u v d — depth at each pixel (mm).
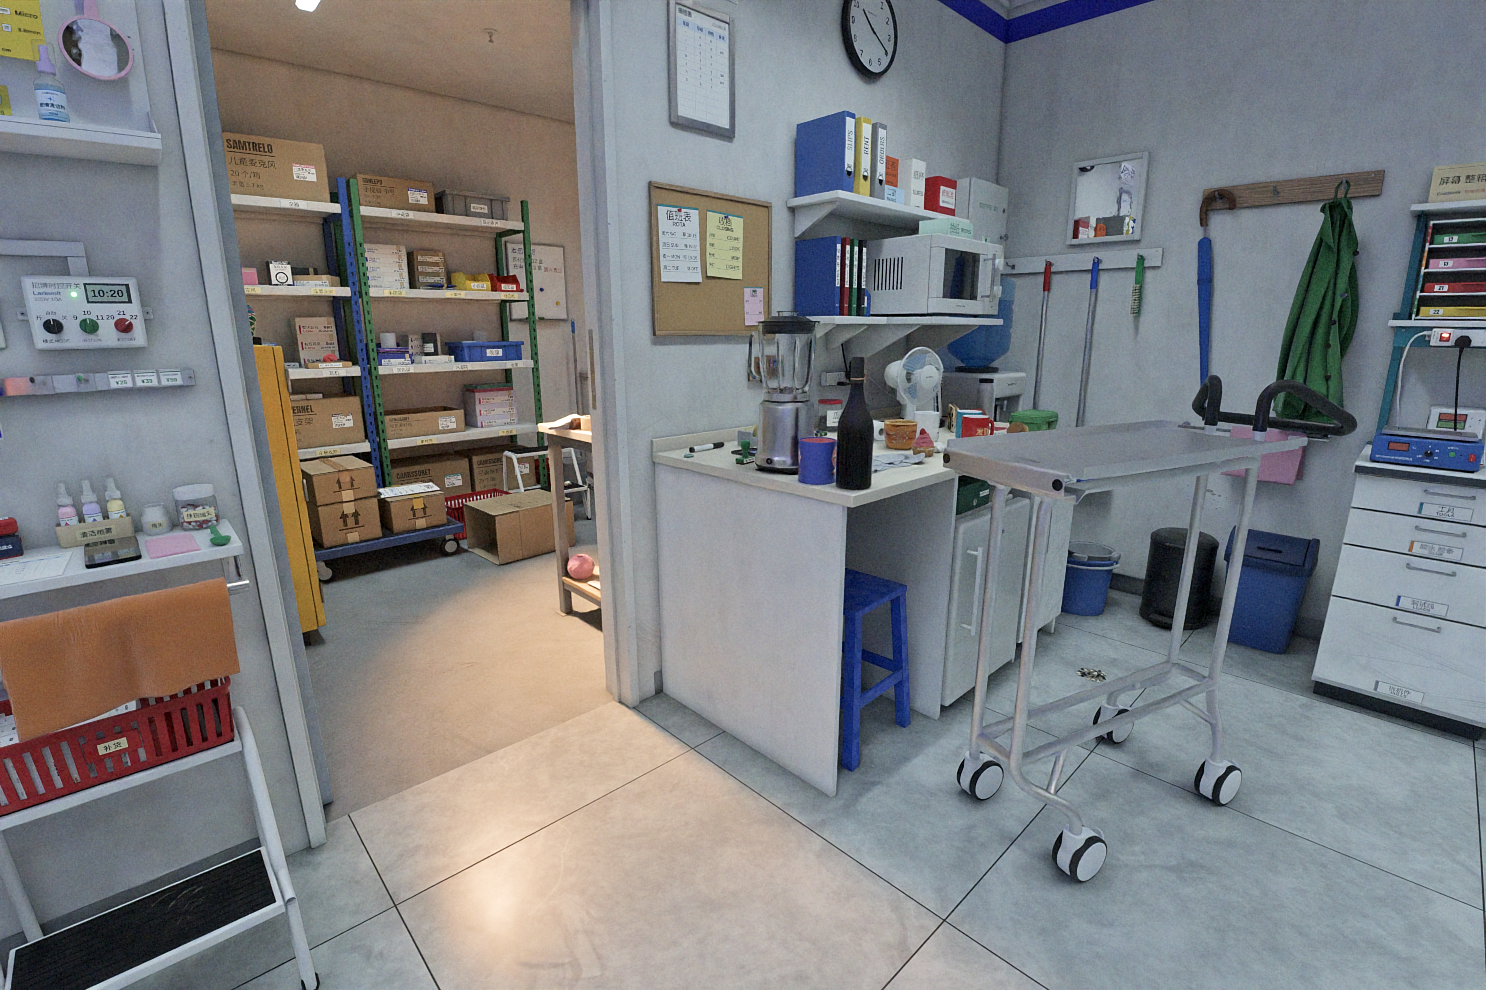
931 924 1306
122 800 1245
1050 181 2927
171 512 1231
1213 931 1271
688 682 2062
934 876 1425
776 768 1792
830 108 2259
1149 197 2660
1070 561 2701
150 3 1084
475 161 4223
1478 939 1221
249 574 1336
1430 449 1819
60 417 1101
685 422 2058
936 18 2580
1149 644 2482
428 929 1292
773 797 1679
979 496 2040
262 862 1174
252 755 1183
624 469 1917
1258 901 1336
